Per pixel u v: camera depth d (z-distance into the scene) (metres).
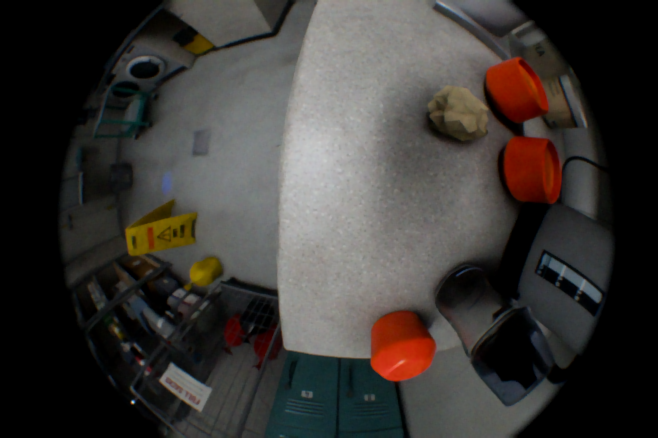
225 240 1.134
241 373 0.829
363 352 0.181
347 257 0.147
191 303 0.990
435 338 0.175
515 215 0.131
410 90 0.110
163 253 1.224
